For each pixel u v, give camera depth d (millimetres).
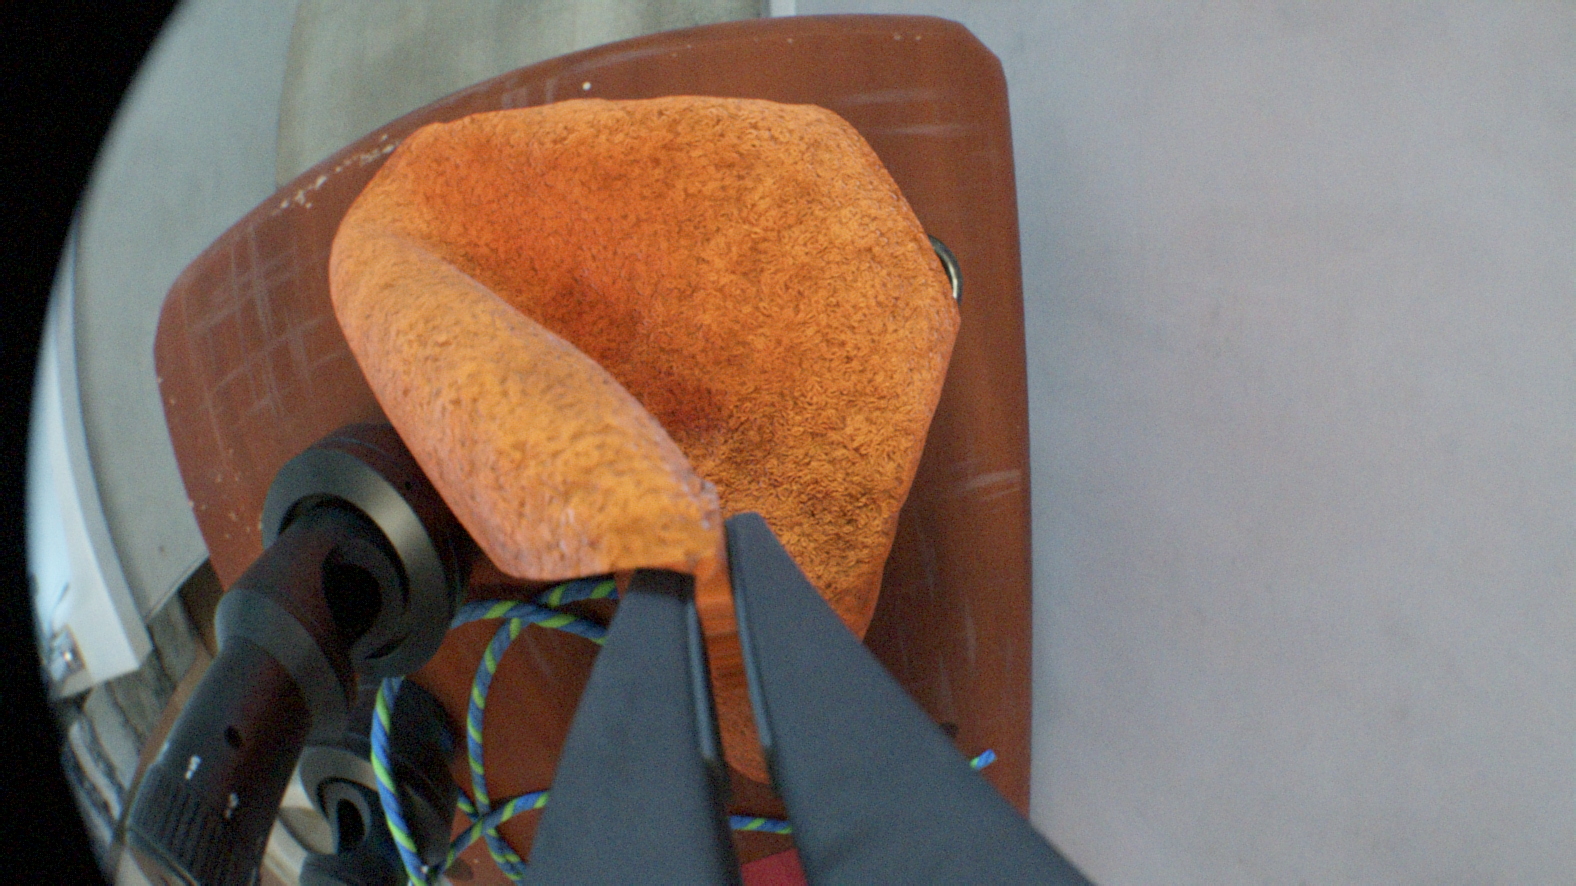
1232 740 178
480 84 94
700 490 63
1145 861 244
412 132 84
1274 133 110
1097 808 282
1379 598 117
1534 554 75
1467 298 79
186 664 243
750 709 123
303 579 57
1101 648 251
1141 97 145
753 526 70
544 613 146
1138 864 250
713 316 131
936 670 237
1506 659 83
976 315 181
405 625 96
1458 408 89
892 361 149
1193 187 142
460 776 160
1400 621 112
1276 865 159
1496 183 63
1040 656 311
